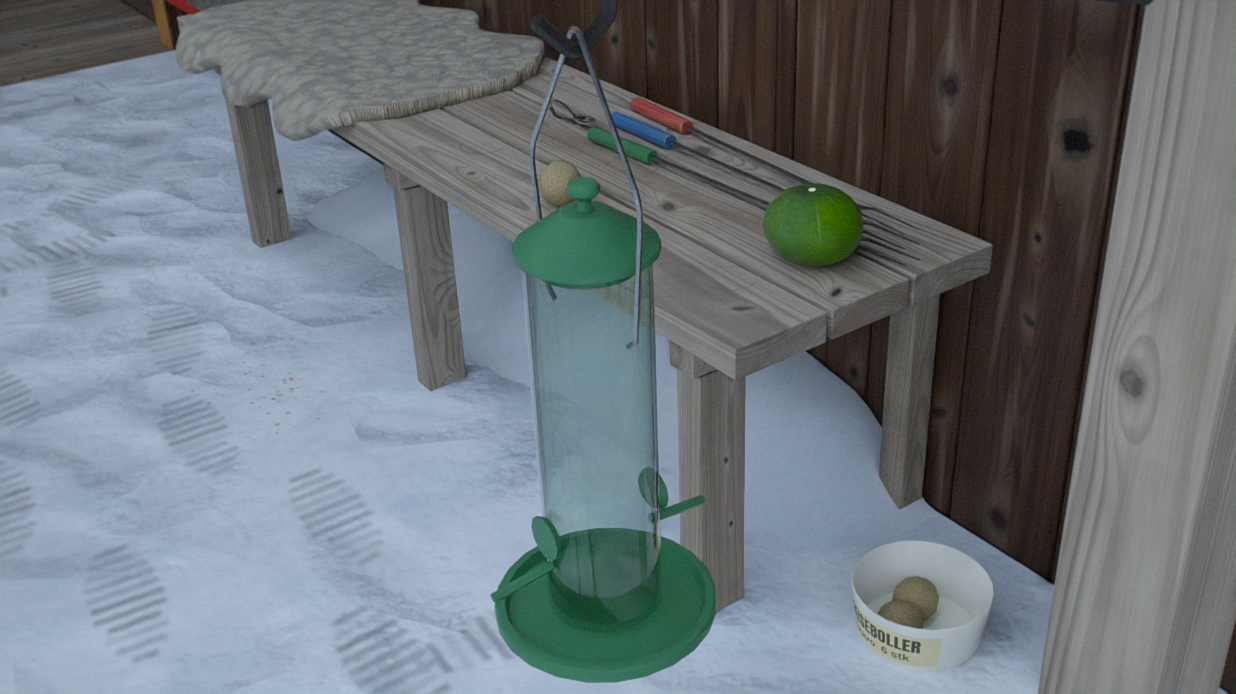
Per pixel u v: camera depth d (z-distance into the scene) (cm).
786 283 151.6
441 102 206.7
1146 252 61.9
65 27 418.9
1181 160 58.9
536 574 73.2
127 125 337.7
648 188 176.7
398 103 203.1
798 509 184.5
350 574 180.2
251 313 246.6
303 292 253.4
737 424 159.0
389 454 204.7
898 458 183.0
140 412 218.0
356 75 215.9
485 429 209.8
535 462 201.4
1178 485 64.6
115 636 171.2
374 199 277.8
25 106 353.2
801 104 184.0
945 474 184.1
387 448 206.2
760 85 189.8
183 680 163.6
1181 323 61.6
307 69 218.2
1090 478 69.1
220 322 244.1
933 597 165.6
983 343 170.2
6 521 193.6
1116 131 144.1
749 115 194.0
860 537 182.6
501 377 223.5
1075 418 162.6
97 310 250.0
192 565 183.0
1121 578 69.6
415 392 220.3
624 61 215.3
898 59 166.6
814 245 150.2
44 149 324.8
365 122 202.6
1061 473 166.4
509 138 194.5
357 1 254.9
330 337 237.6
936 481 186.1
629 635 75.2
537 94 210.8
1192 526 65.0
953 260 155.2
